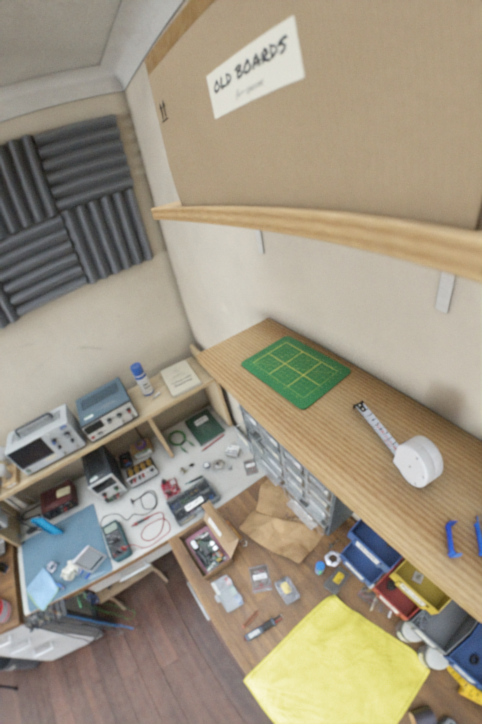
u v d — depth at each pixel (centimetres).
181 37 17.3
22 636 75.5
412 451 29.3
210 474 126.8
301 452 38.8
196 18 14.8
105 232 95.4
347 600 64.4
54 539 103.4
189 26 15.8
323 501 55.3
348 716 38.7
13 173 68.1
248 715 80.3
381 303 40.0
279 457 71.1
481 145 8.1
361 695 42.3
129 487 125.4
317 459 37.4
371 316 42.9
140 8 38.8
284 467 67.5
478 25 5.3
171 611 128.5
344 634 55.8
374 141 12.0
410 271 33.3
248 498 98.6
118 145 82.3
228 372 55.9
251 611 66.5
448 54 6.8
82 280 97.3
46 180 75.9
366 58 9.4
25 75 50.0
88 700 83.7
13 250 78.8
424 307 33.9
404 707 37.2
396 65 8.7
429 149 10.0
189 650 109.7
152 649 110.2
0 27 28.3
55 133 68.4
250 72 14.8
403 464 31.7
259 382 52.2
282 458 70.7
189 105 22.0
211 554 81.8
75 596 86.5
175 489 121.1
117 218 97.1
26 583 85.0
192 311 124.3
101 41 49.1
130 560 95.8
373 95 10.5
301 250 49.4
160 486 124.4
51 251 86.1
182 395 121.1
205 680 96.1
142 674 98.4
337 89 11.6
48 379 107.1
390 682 43.2
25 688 82.9
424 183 11.2
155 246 112.2
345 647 53.5
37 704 77.0
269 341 62.2
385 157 12.1
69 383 113.8
